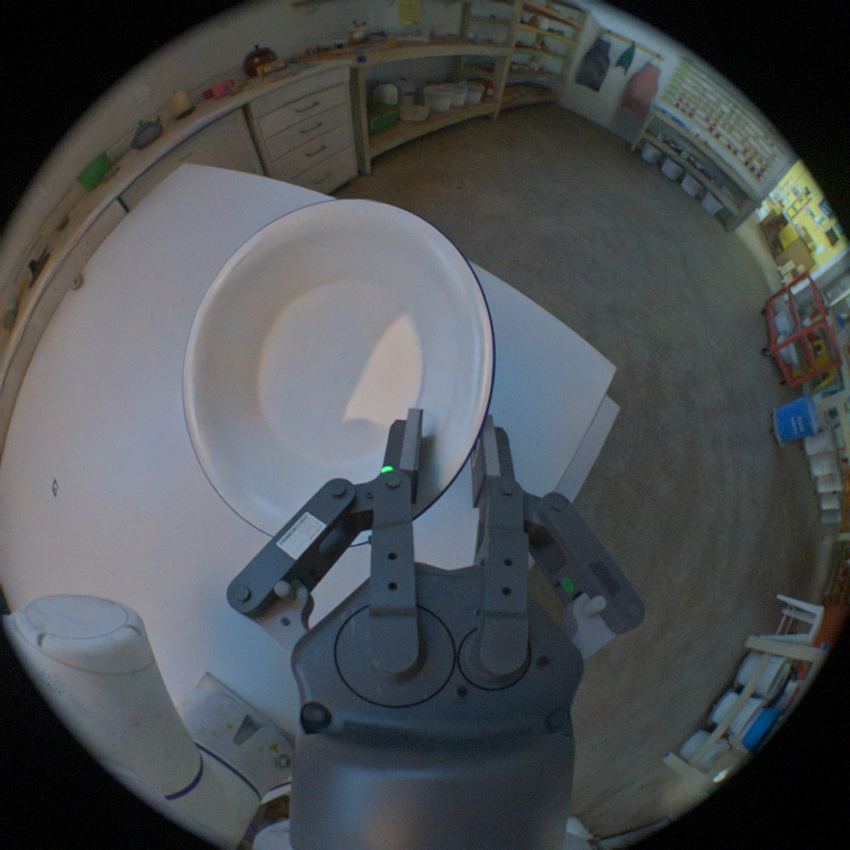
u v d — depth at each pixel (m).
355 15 0.469
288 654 0.296
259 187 0.452
